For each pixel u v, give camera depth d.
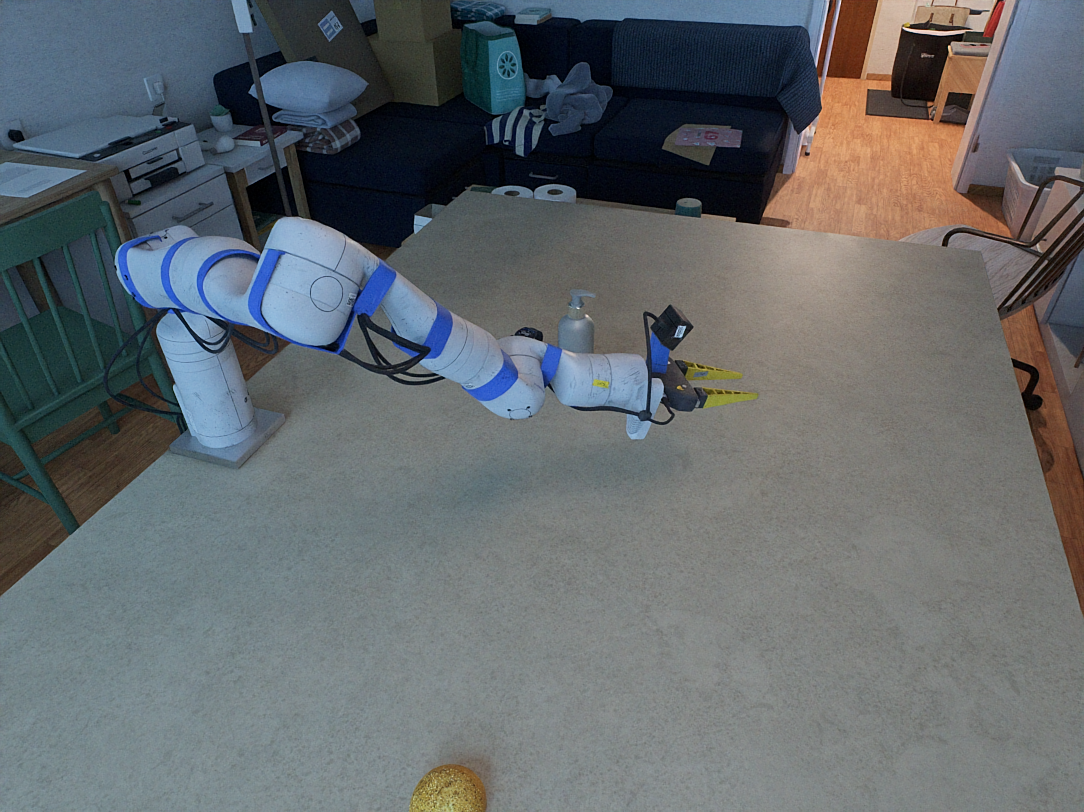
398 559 0.967
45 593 0.932
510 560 0.962
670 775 0.737
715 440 1.149
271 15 3.142
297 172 3.153
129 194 2.394
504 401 0.888
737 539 0.985
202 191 2.580
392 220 3.222
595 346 1.370
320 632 0.878
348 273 0.671
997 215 3.603
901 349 1.345
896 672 0.824
